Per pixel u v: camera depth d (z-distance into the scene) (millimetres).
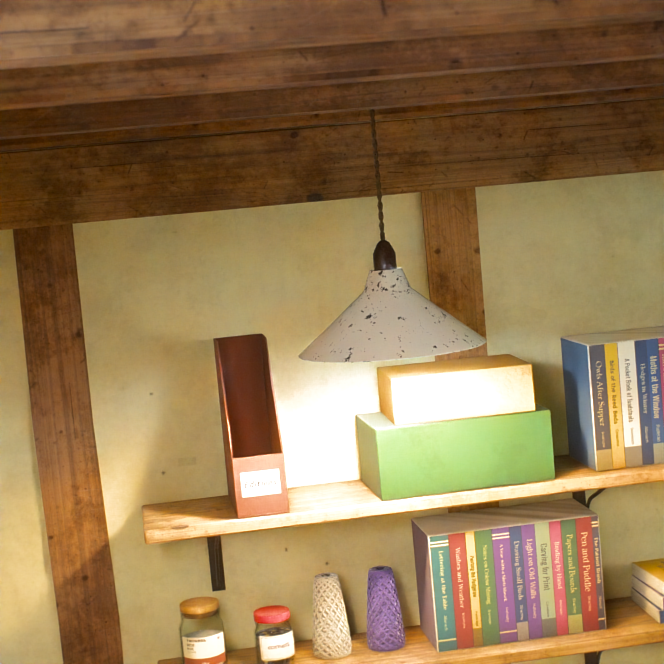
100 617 2485
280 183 2469
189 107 1773
